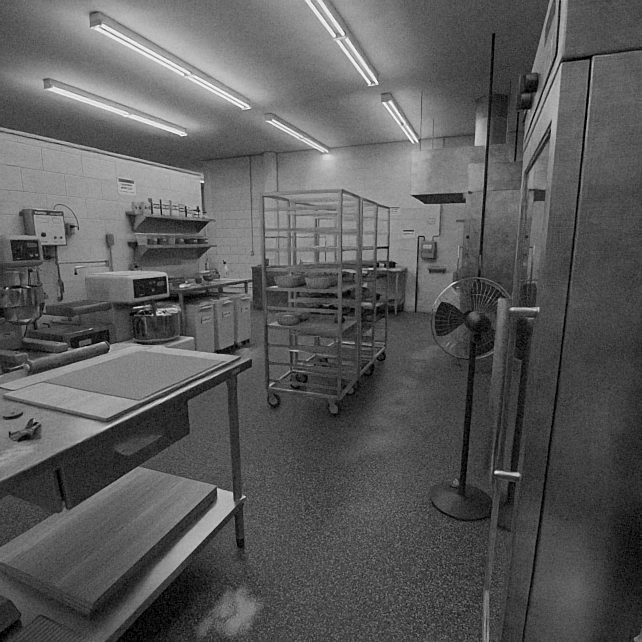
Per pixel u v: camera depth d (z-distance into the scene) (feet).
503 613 2.482
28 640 3.648
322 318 11.941
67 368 5.046
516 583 2.369
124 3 10.426
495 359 2.254
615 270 1.897
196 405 11.374
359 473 7.976
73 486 3.233
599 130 1.820
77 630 3.783
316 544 6.070
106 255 14.006
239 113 19.743
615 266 1.894
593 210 1.886
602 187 1.856
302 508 6.914
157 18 11.193
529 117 3.169
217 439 9.386
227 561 5.733
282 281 10.544
